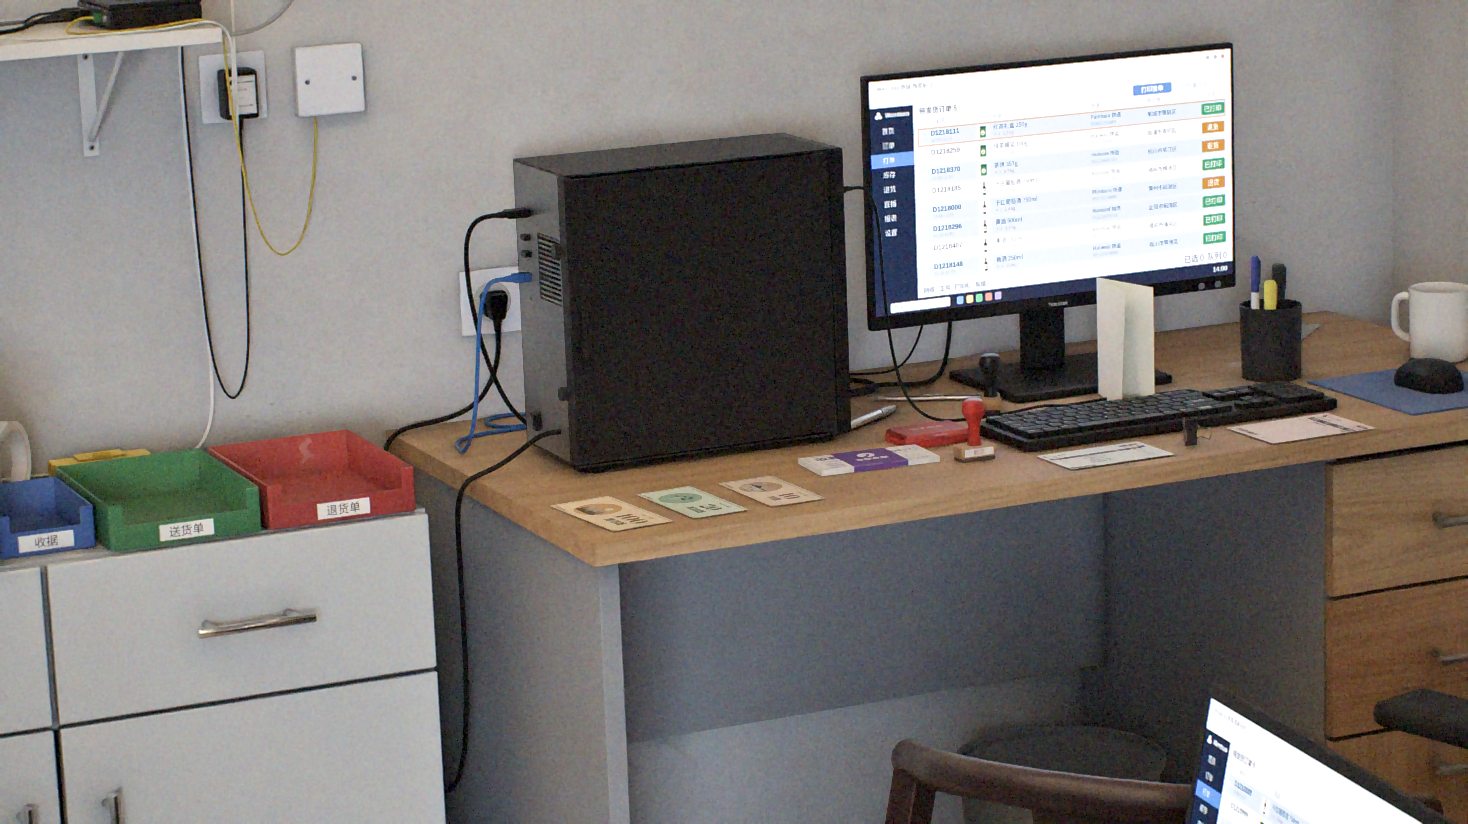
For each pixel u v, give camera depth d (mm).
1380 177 5270
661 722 4836
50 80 4459
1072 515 5039
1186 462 4387
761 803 5032
